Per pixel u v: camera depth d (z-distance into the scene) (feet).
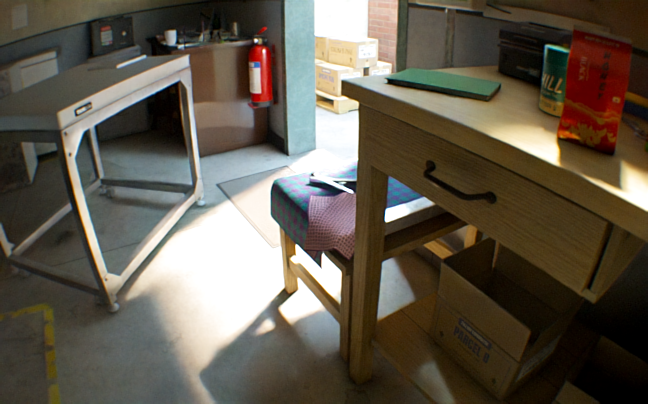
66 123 3.526
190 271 5.423
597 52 1.495
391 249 3.701
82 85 4.472
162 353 4.063
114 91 4.281
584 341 3.283
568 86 1.595
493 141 1.725
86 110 3.809
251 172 8.270
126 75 4.746
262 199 7.244
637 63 2.579
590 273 1.451
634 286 2.989
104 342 4.078
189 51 7.825
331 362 4.106
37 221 6.368
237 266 5.569
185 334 4.366
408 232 3.946
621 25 2.602
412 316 3.825
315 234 3.620
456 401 2.890
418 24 4.768
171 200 7.211
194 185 6.813
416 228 4.008
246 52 8.583
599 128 1.555
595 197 1.328
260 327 4.551
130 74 4.781
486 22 3.895
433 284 5.237
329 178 4.288
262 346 4.287
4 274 4.880
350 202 3.913
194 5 11.718
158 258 5.647
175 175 8.155
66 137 3.550
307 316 4.739
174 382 3.719
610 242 1.382
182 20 11.720
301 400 3.647
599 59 1.477
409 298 5.009
